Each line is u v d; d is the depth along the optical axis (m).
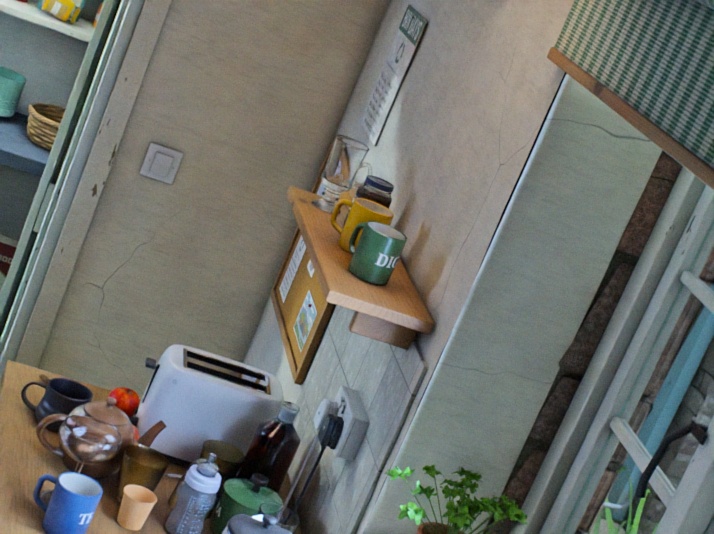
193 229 3.905
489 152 2.692
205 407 3.029
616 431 2.534
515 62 2.721
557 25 2.569
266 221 3.925
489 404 2.638
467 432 2.650
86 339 3.959
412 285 2.834
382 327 2.716
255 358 3.928
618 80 2.194
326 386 3.167
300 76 3.812
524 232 2.540
